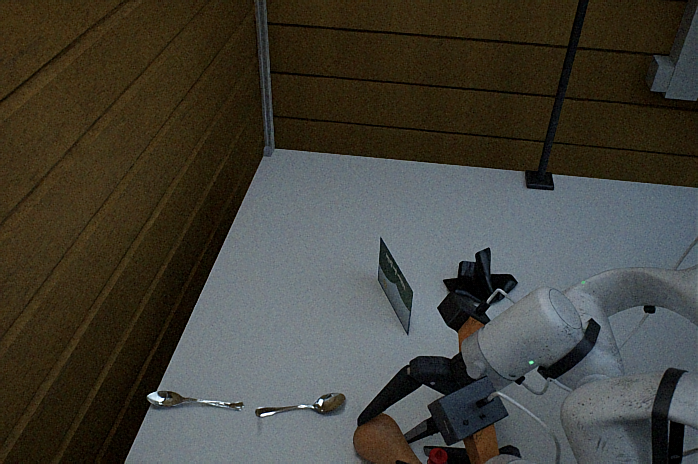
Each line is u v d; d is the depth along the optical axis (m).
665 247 1.297
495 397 0.666
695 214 1.387
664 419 0.516
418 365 0.801
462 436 0.638
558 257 1.267
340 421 0.965
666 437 0.522
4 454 0.853
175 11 1.241
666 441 0.524
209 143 1.524
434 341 1.091
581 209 1.393
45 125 0.861
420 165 1.516
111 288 1.107
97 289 1.057
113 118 1.046
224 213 1.705
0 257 0.797
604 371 0.724
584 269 1.241
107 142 1.035
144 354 1.279
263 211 1.366
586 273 1.232
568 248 1.289
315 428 0.954
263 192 1.420
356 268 1.231
